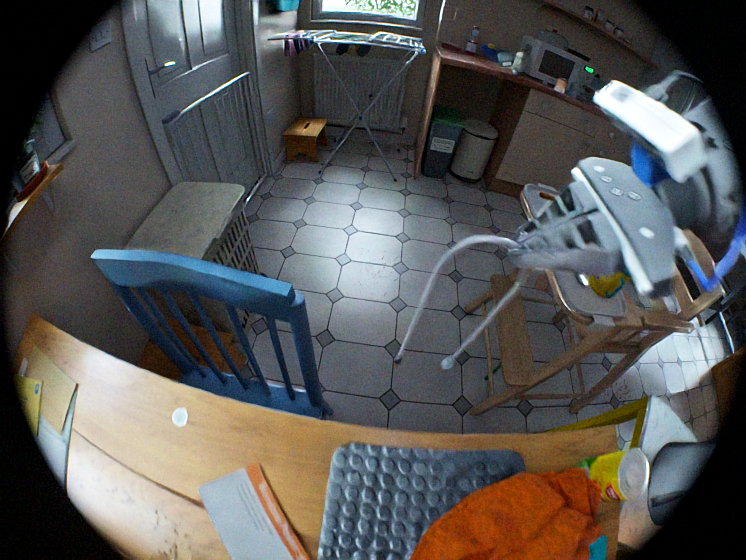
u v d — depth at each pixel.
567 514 0.230
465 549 0.223
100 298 0.617
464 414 1.050
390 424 1.006
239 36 1.068
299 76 1.907
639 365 1.216
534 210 0.627
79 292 0.527
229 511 0.249
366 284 1.396
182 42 0.743
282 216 1.638
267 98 1.512
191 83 0.902
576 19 1.134
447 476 0.306
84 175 0.482
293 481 0.290
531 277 1.540
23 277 0.315
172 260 0.319
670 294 1.626
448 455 0.323
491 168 1.977
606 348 0.653
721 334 1.412
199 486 0.261
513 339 0.894
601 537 0.224
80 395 0.282
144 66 0.546
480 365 1.186
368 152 2.195
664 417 0.438
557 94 1.289
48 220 0.385
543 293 1.476
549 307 1.419
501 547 0.213
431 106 1.542
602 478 0.241
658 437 0.407
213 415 0.324
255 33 1.092
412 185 1.957
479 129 1.745
